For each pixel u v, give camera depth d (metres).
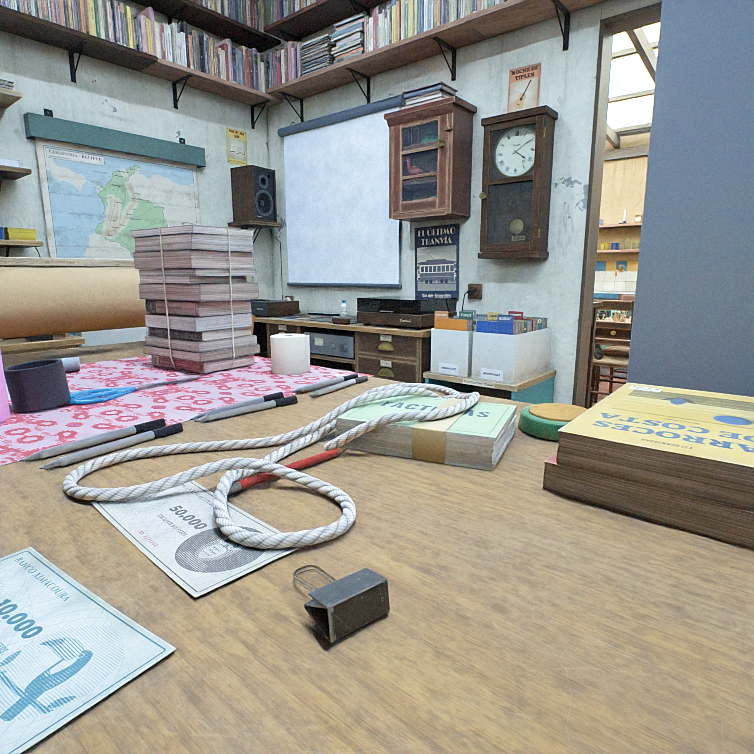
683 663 0.206
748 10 0.460
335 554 0.288
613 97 4.628
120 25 2.663
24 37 2.512
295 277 3.711
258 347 0.873
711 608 0.240
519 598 0.249
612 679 0.198
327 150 3.328
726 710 0.183
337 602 0.217
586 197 2.382
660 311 0.545
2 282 0.857
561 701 0.188
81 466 0.397
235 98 3.421
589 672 0.202
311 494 0.367
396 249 3.088
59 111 2.683
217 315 0.813
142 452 0.435
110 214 2.923
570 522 0.325
